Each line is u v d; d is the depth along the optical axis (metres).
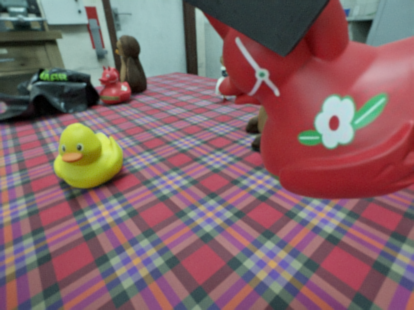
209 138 0.386
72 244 0.204
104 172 0.269
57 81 0.539
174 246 0.198
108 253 0.194
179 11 2.323
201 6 0.068
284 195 0.250
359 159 0.067
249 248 0.193
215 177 0.286
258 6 0.067
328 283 0.164
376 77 0.069
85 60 1.901
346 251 0.186
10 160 0.349
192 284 0.168
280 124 0.093
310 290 0.160
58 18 1.641
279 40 0.070
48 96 0.527
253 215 0.226
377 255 0.182
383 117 0.064
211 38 2.394
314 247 0.191
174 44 2.421
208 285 0.166
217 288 0.164
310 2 0.065
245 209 0.234
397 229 0.204
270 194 0.253
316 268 0.174
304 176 0.082
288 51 0.072
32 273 0.182
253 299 0.157
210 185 0.272
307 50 0.078
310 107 0.080
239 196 0.252
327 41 0.073
